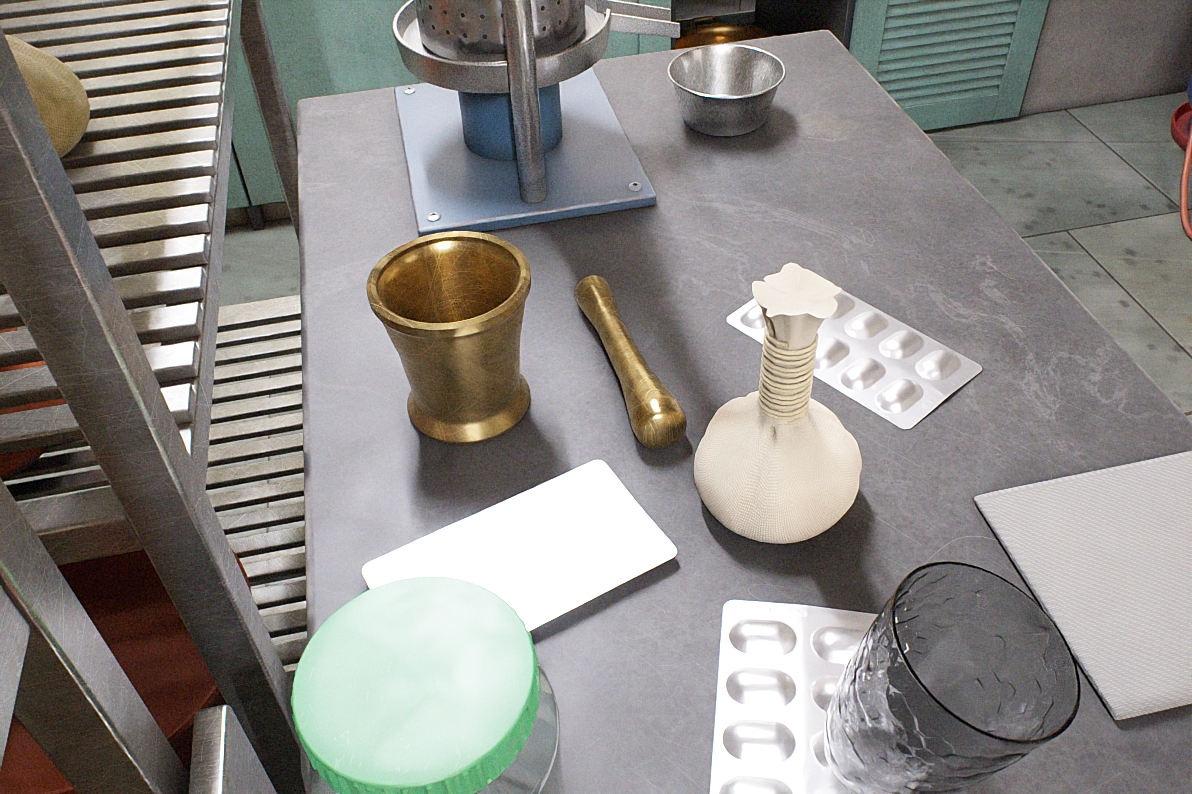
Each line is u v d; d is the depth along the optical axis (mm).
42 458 990
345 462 667
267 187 2265
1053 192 2350
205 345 495
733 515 587
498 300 676
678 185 895
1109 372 704
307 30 2067
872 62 2387
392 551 612
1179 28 2533
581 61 832
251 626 478
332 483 654
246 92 2115
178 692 790
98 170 593
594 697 537
